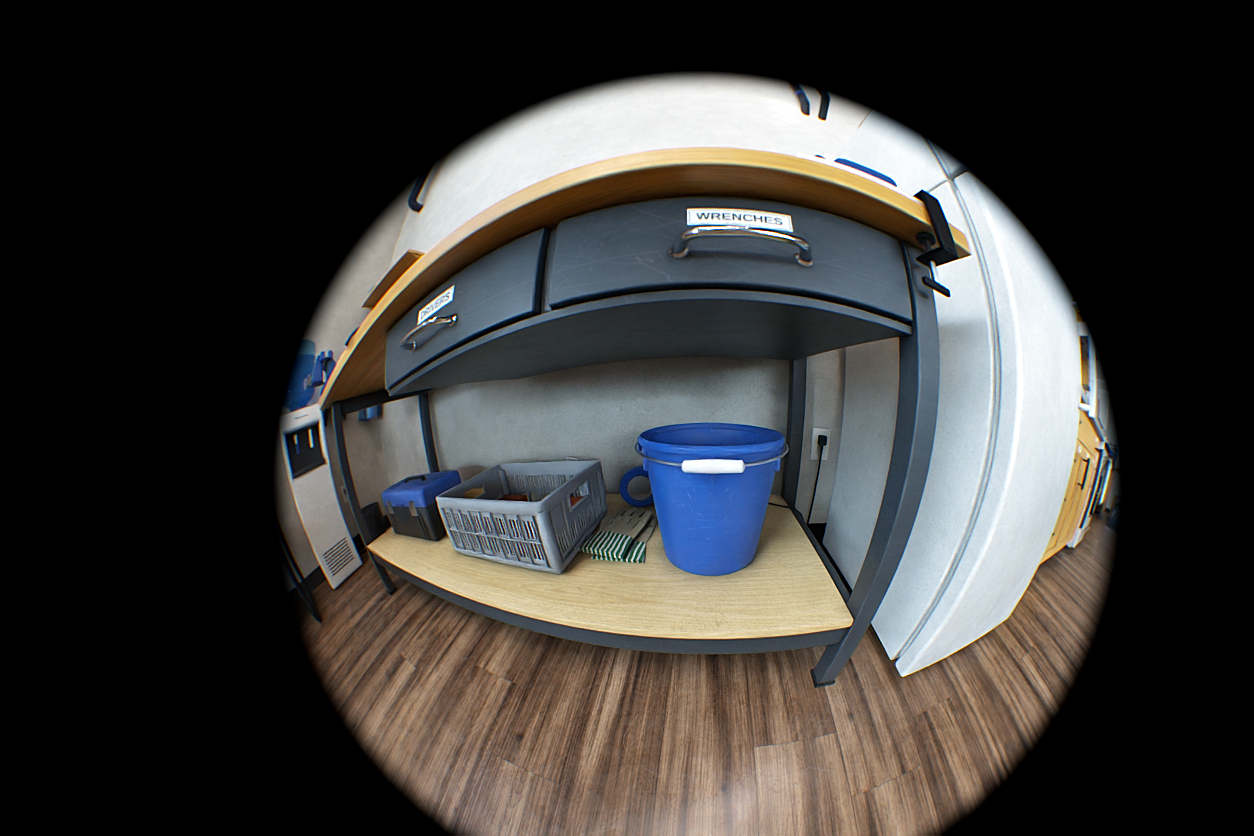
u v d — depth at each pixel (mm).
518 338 264
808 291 200
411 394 652
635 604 435
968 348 232
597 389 830
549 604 415
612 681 493
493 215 105
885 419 550
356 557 523
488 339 229
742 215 165
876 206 108
